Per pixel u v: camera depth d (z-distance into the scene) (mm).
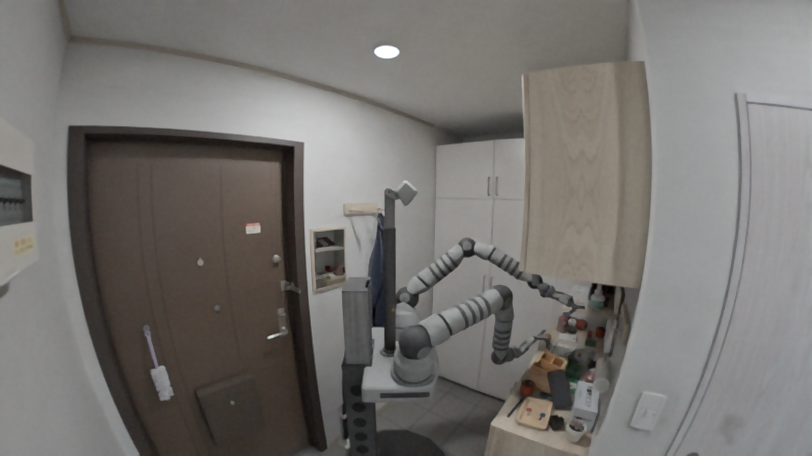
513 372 2085
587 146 656
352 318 1075
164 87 824
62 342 505
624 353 651
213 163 1131
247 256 1319
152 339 960
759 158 334
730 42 320
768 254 340
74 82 548
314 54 1062
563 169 707
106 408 704
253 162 1287
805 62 198
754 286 365
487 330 2208
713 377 423
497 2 700
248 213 1301
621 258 632
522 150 1876
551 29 799
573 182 694
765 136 315
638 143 569
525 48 964
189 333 1098
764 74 284
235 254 1267
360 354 1100
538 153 745
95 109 637
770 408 305
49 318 449
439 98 1647
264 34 855
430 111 1918
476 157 2110
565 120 682
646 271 554
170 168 981
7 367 203
